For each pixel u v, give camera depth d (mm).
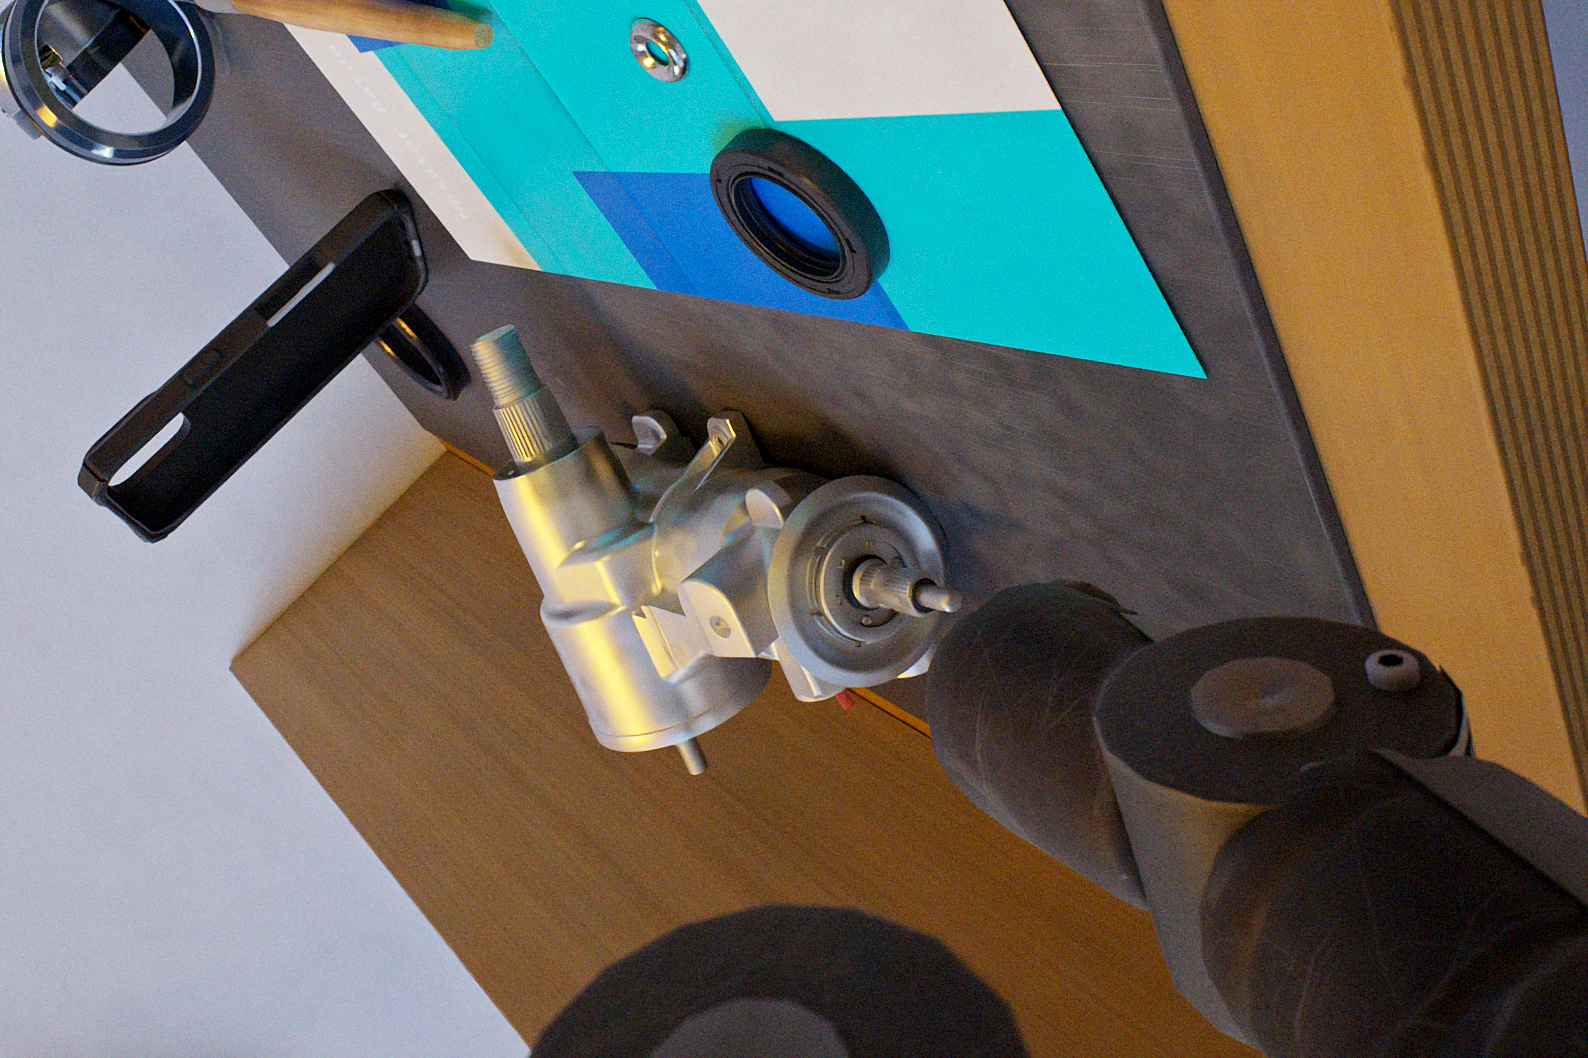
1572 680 228
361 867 913
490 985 554
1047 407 271
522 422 417
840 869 506
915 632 349
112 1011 843
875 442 347
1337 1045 66
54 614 766
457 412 730
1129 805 83
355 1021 940
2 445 731
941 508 347
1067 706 92
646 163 323
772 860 524
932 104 225
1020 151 217
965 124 222
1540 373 197
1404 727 76
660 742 409
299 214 658
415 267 549
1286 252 197
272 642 819
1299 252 195
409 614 764
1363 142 173
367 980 937
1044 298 242
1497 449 196
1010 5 196
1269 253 200
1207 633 90
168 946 853
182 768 829
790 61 246
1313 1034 67
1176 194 199
